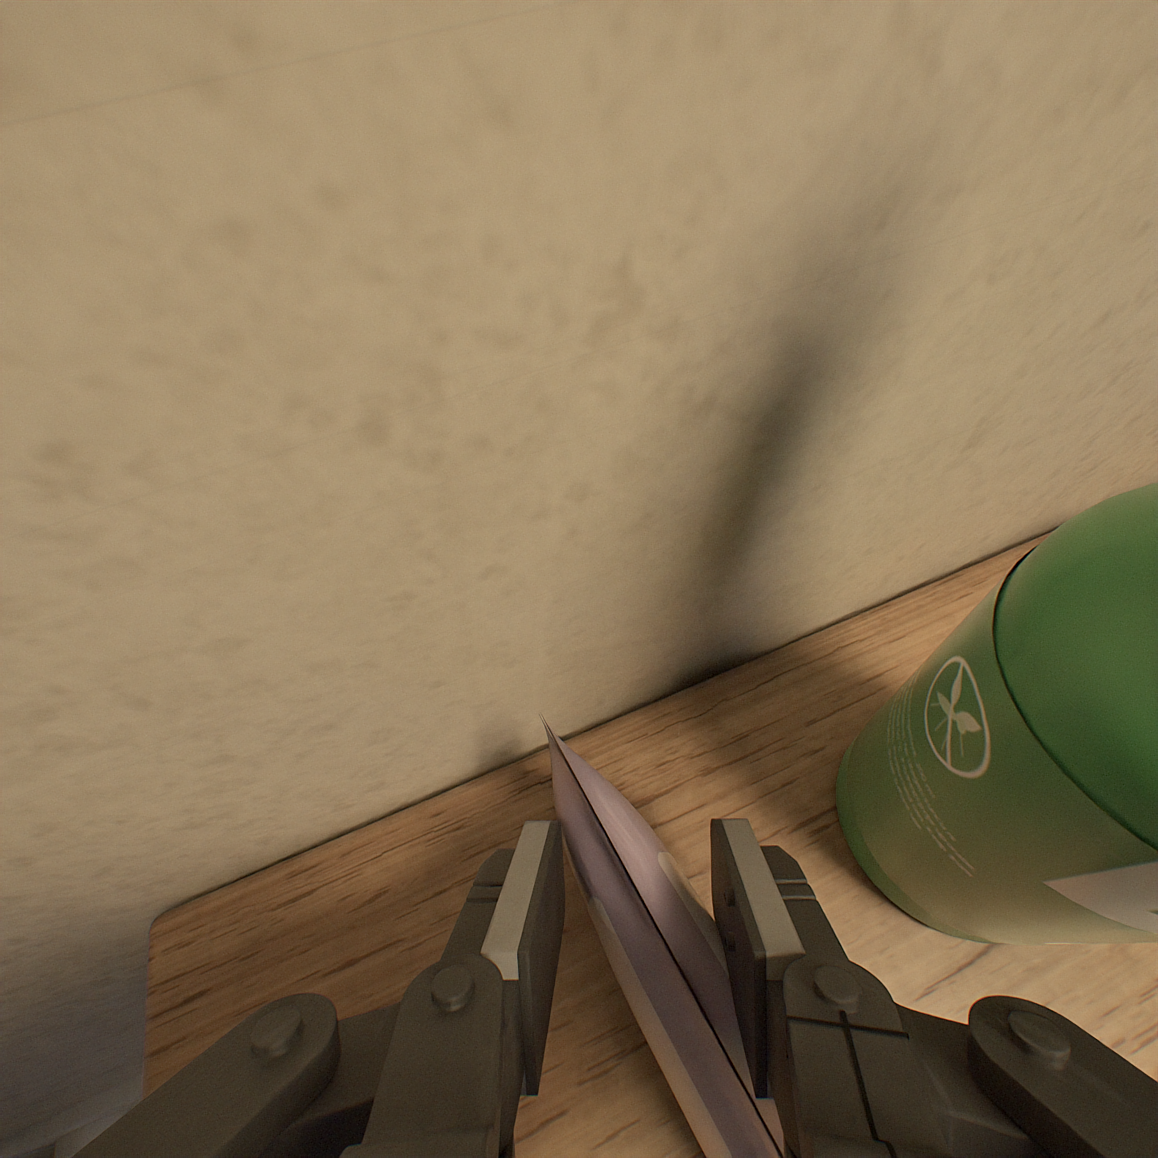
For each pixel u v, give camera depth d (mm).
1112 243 95
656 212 62
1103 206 88
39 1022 191
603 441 85
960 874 98
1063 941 99
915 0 56
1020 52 64
